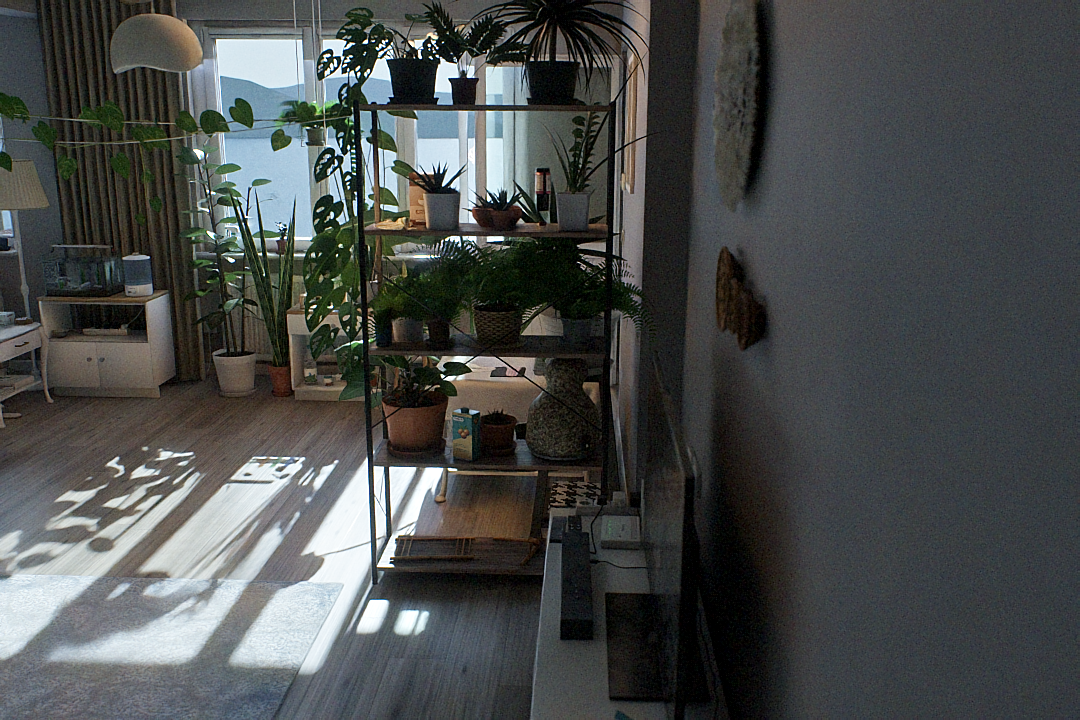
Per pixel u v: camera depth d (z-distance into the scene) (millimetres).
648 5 3533
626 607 2680
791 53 1804
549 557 3017
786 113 1841
